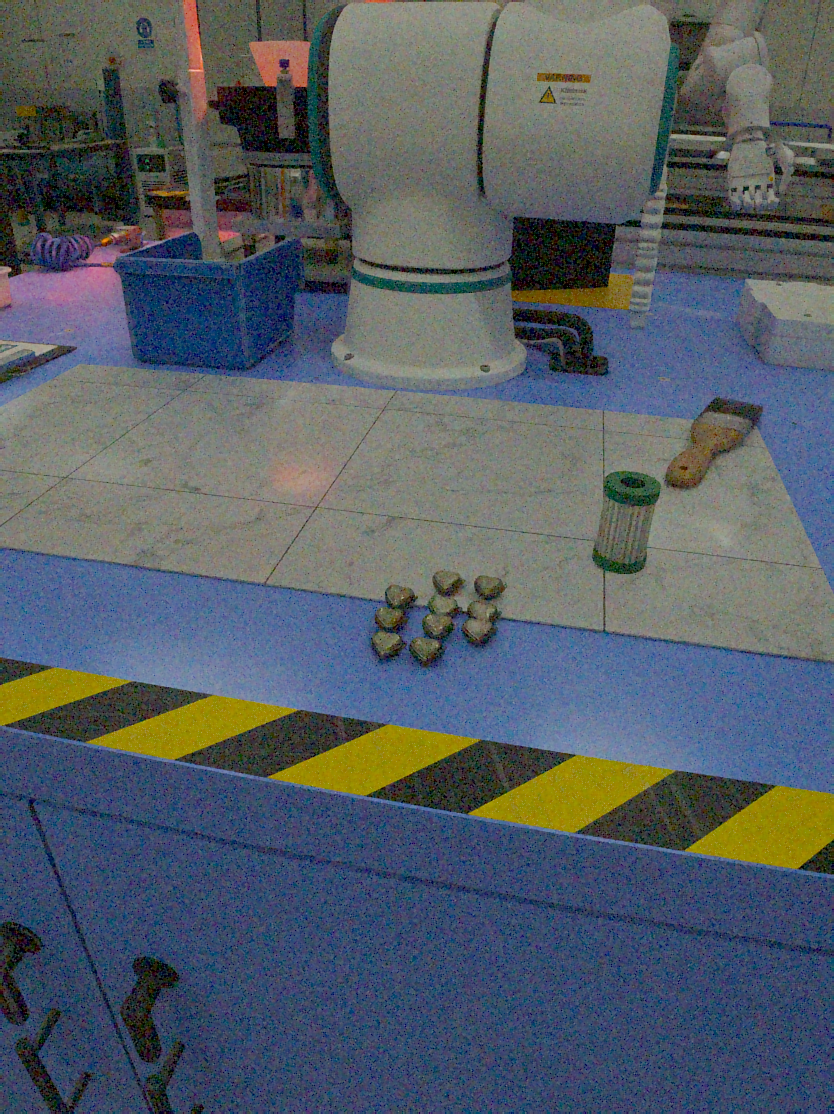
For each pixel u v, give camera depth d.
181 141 7.578
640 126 0.696
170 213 1.647
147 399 0.814
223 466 0.676
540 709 0.424
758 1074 0.445
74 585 0.516
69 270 1.390
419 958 0.449
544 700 0.430
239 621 0.487
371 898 0.428
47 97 7.602
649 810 0.364
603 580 0.532
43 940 0.539
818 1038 0.415
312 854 0.418
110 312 1.132
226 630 0.478
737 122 1.312
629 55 0.678
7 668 0.441
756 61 1.311
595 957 0.415
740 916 0.375
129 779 0.418
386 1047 0.514
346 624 0.487
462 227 0.802
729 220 1.636
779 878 0.339
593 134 0.706
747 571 0.547
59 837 0.463
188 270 0.844
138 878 0.468
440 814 0.362
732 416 0.763
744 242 1.450
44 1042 0.577
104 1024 0.592
